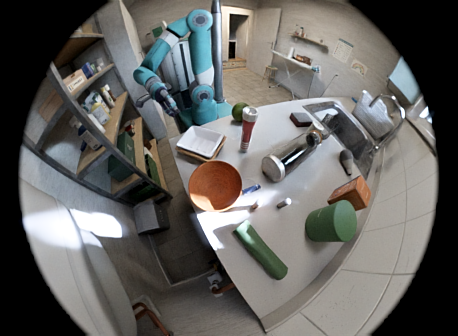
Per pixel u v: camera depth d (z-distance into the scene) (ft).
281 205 0.873
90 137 1.102
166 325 0.672
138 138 2.987
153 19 2.472
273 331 0.358
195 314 0.911
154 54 0.700
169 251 3.206
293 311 0.450
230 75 8.578
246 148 1.117
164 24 2.187
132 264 1.803
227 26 6.804
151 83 0.851
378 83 1.683
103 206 1.803
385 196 0.612
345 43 1.811
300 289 0.630
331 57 3.209
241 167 1.104
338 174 1.094
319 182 1.048
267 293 0.645
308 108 1.629
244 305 0.860
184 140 1.072
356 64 2.186
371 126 1.471
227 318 0.714
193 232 3.522
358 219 0.832
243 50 11.059
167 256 3.126
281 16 3.194
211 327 0.610
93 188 1.564
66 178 0.893
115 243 1.675
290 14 2.642
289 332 0.290
